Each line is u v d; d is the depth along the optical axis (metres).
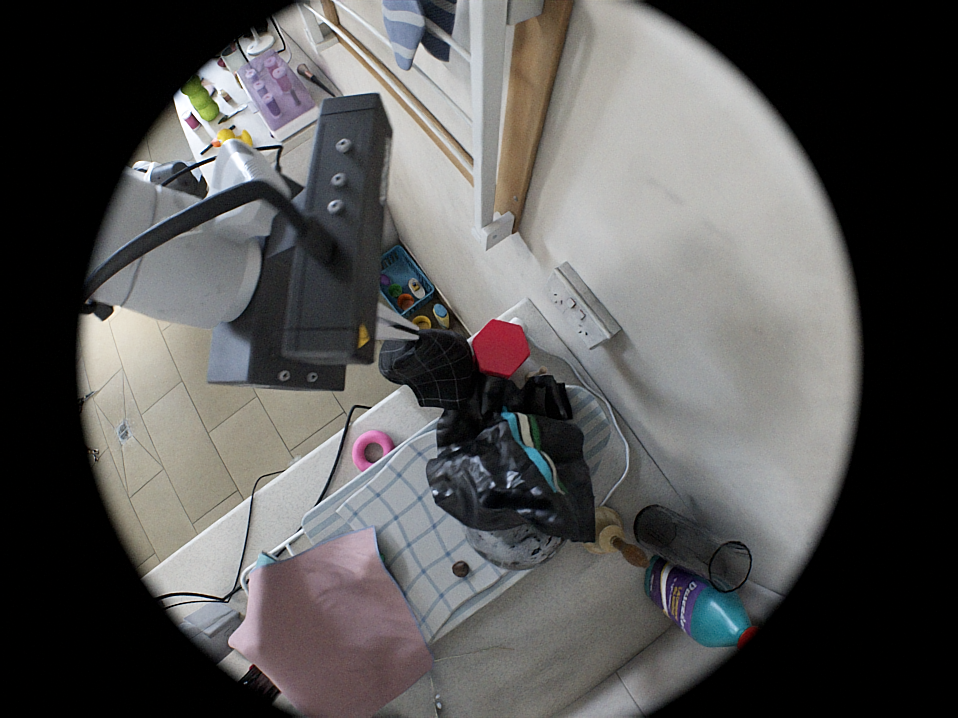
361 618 0.466
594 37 0.213
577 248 0.413
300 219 0.110
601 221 0.345
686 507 0.579
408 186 0.895
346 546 0.487
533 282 0.589
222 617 0.507
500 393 0.498
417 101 0.512
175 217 0.087
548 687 0.524
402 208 1.128
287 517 0.575
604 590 0.555
